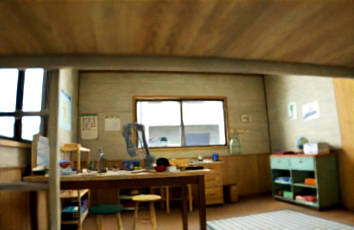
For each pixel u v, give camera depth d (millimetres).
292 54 978
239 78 5097
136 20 698
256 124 4996
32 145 1930
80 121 4389
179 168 2355
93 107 4471
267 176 4853
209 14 680
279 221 2849
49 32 726
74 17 657
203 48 913
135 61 941
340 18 683
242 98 5033
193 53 957
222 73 5019
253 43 875
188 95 4833
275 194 4188
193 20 711
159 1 611
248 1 616
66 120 3485
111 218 3478
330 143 3388
